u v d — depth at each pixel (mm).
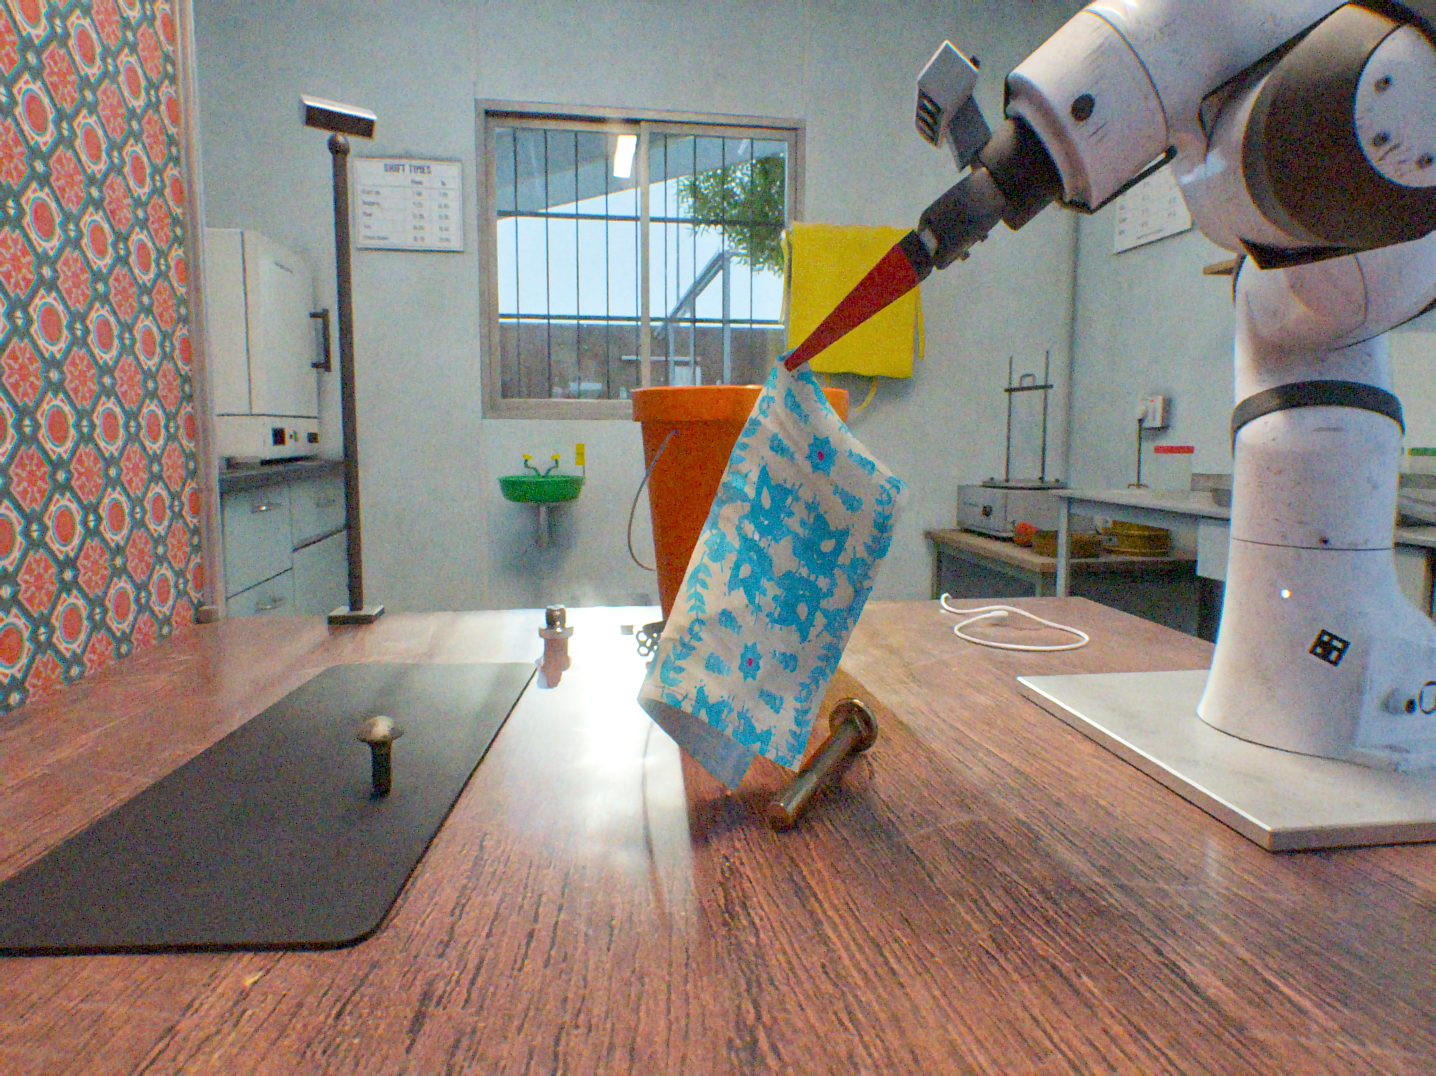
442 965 411
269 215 2876
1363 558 635
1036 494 2938
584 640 1048
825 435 552
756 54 3080
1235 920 451
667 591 987
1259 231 456
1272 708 658
